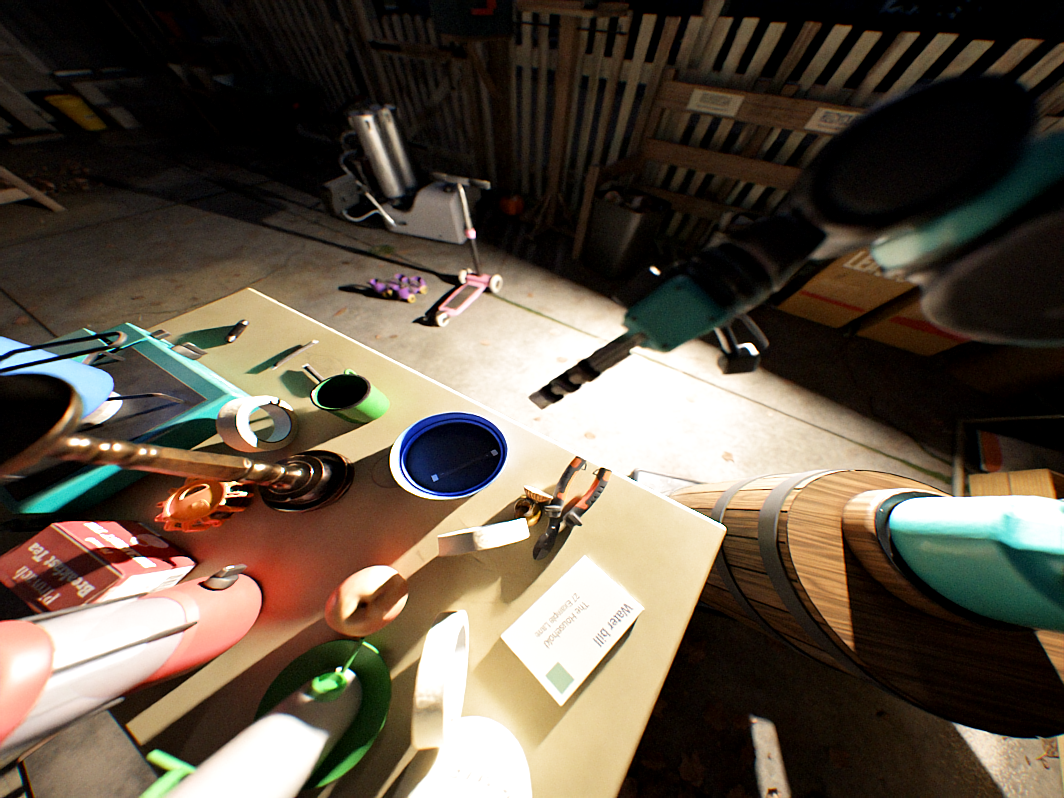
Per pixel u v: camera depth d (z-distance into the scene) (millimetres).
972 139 115
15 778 677
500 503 420
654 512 421
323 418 489
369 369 553
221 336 588
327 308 1650
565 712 302
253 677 309
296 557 373
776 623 414
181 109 3416
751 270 172
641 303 195
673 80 1450
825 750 747
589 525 407
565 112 1586
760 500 471
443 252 2026
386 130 1676
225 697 300
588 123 1843
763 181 1559
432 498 390
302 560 371
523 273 1915
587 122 1841
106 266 1801
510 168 2276
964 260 132
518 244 2123
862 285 1466
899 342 1595
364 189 1769
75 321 1523
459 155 2454
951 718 297
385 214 1908
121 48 3342
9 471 152
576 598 353
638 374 1450
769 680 819
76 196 2304
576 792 272
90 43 3201
